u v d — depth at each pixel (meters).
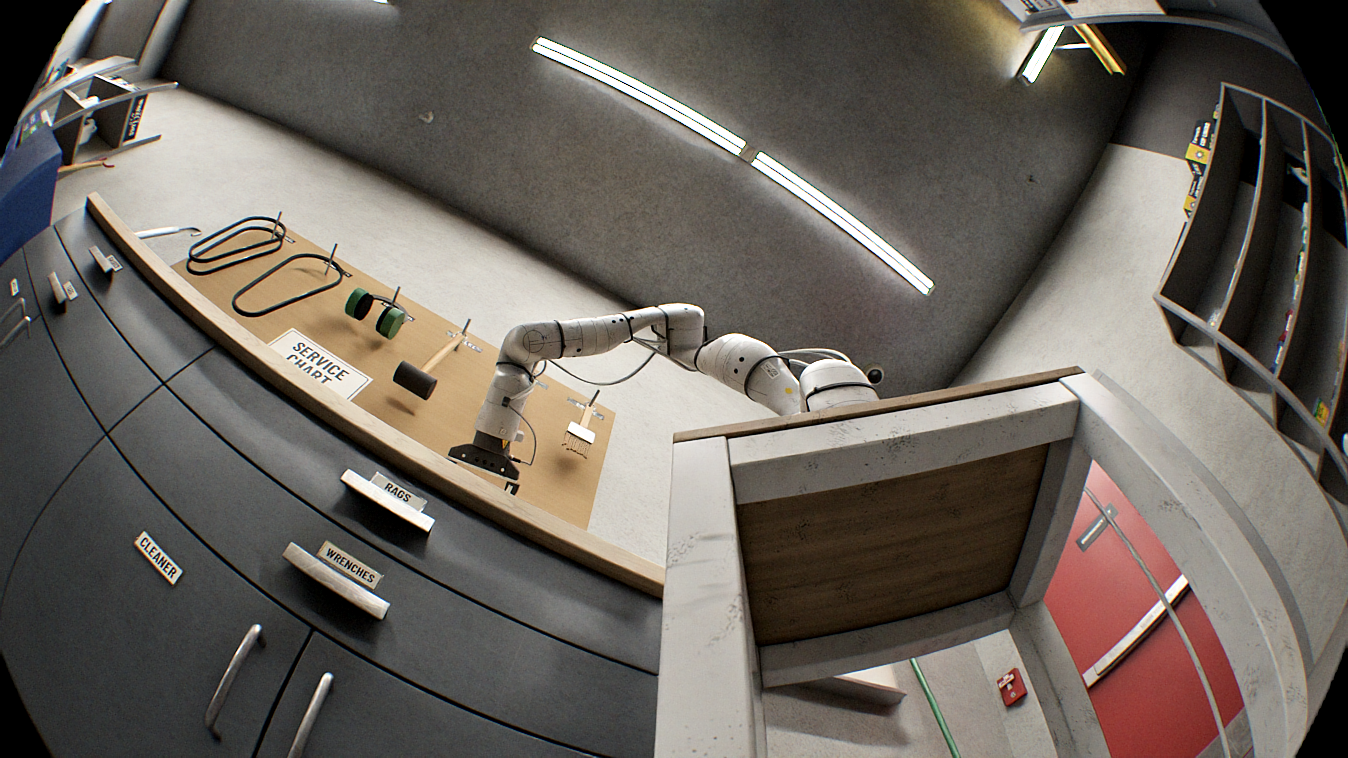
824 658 0.466
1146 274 1.579
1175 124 1.303
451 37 1.972
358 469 0.576
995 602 0.456
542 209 2.468
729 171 2.357
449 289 1.749
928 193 2.331
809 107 2.169
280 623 0.356
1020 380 0.355
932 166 2.256
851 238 2.488
